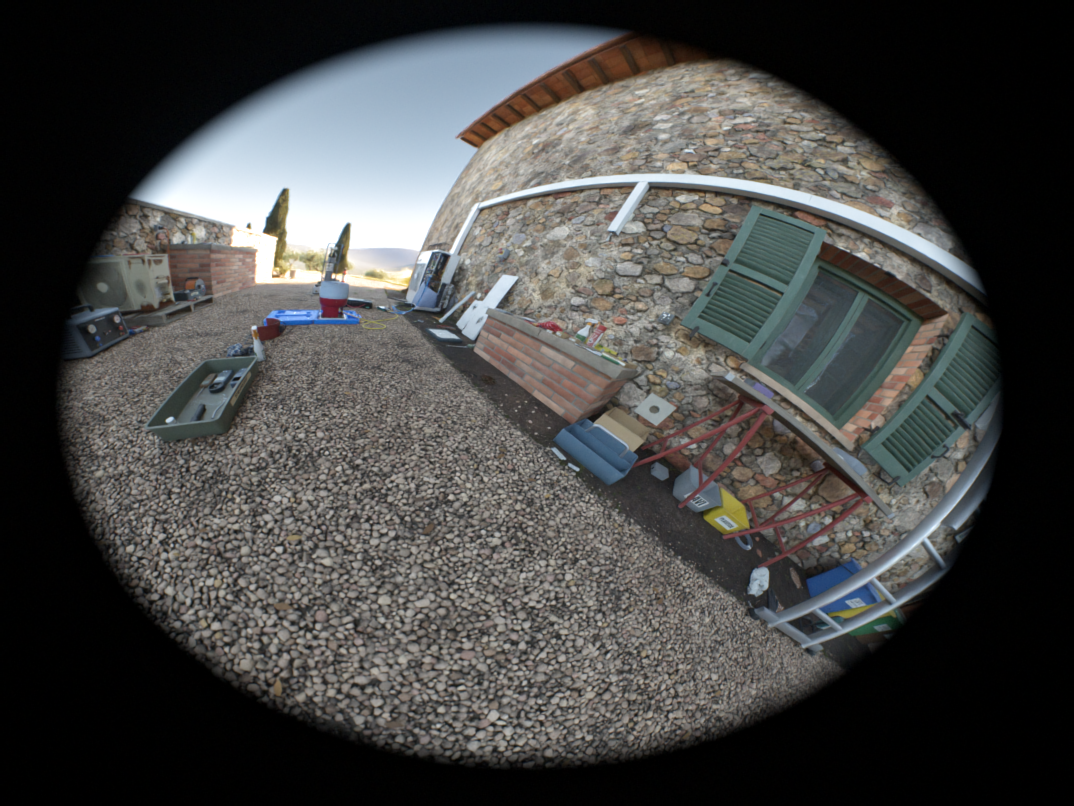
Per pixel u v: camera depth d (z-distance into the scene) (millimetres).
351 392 691
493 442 789
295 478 317
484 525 455
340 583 167
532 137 958
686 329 961
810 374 579
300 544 192
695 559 455
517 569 354
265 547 132
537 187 1215
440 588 255
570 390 1122
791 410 614
